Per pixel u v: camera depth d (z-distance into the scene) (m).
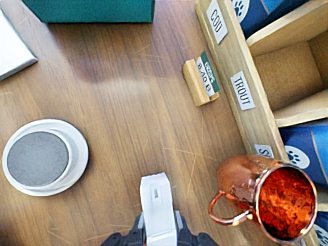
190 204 0.215
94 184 0.193
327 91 0.234
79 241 0.184
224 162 0.202
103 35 0.210
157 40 0.226
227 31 0.190
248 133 0.220
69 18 0.188
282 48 0.252
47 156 0.162
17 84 0.185
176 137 0.219
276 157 0.184
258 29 0.185
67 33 0.201
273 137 0.178
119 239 0.117
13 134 0.180
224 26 0.191
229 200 0.168
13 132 0.180
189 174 0.219
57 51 0.197
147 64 0.220
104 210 0.192
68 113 0.193
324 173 0.156
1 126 0.178
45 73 0.192
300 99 0.254
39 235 0.176
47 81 0.192
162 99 0.220
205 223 0.217
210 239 0.118
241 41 0.178
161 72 0.223
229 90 0.229
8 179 0.165
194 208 0.216
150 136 0.212
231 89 0.223
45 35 0.196
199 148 0.225
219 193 0.188
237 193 0.152
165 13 0.232
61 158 0.165
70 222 0.184
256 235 0.232
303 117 0.159
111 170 0.198
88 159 0.194
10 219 0.172
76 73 0.199
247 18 0.182
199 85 0.203
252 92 0.186
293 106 0.216
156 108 0.217
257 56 0.243
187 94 0.228
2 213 0.171
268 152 0.193
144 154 0.208
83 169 0.181
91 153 0.195
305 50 0.265
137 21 0.212
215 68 0.242
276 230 0.154
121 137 0.204
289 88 0.251
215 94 0.207
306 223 0.144
